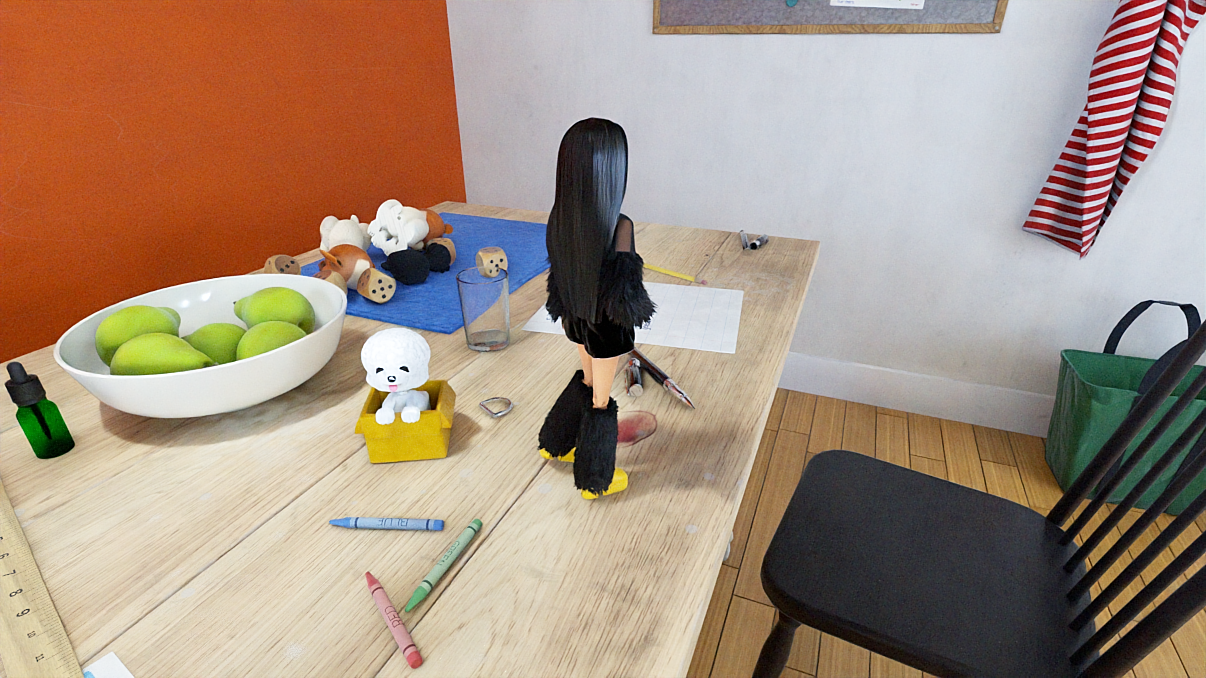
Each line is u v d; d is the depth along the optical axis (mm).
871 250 1880
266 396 590
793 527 918
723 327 814
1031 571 842
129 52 1221
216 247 1460
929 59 1622
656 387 675
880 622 768
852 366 2042
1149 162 1540
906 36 1620
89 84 1168
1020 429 1921
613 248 396
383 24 1821
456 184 2288
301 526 482
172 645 387
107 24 1178
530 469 546
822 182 1851
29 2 1066
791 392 2147
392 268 914
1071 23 1485
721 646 1246
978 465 1779
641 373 703
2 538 464
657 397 656
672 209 2066
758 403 646
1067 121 1567
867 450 1844
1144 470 1563
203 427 604
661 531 477
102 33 1173
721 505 504
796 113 1798
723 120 1884
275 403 644
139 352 562
